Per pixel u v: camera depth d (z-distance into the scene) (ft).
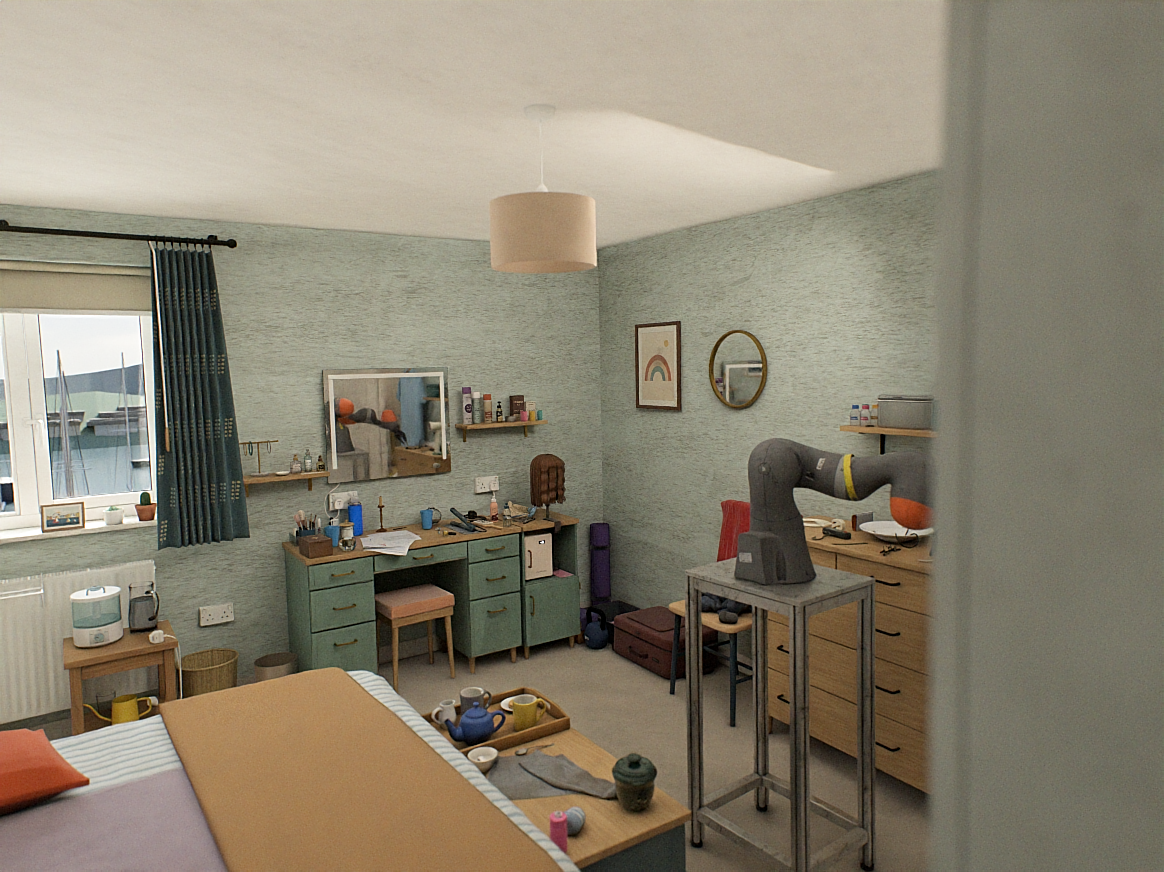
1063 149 1.213
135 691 12.207
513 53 6.037
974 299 1.339
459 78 6.538
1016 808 1.342
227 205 11.483
